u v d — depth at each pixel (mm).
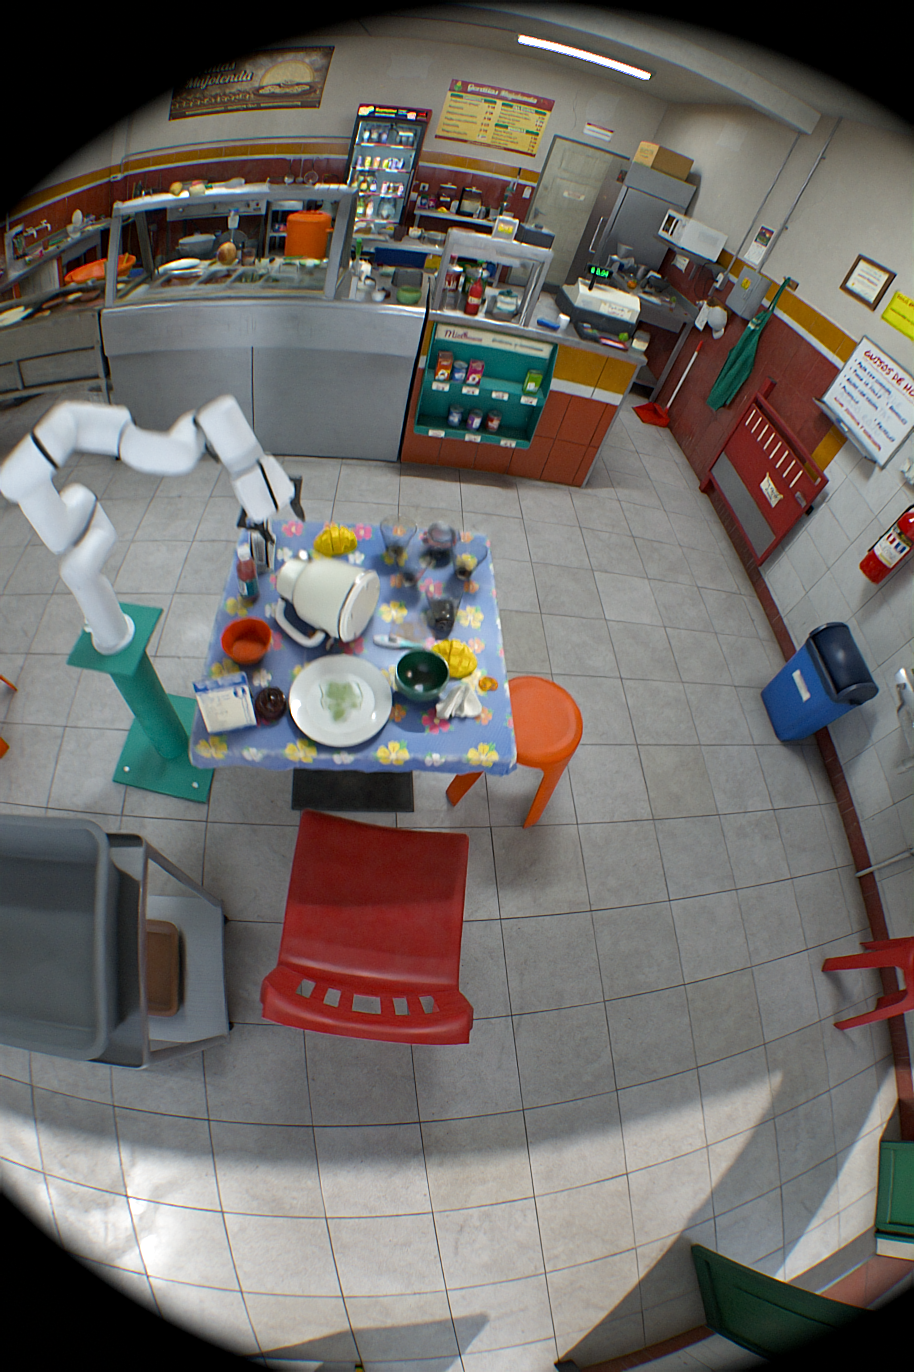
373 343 2084
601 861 1903
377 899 1229
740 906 1946
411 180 3499
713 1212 1260
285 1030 1332
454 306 2079
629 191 3088
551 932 1721
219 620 1136
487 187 4079
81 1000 641
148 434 688
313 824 1263
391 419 2497
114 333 1649
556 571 2610
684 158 2814
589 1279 1063
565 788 2018
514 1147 1306
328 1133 1197
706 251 2827
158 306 1631
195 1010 1165
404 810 1800
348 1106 1261
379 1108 1282
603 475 3211
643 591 2716
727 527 3283
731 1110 1496
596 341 2227
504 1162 1272
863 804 2201
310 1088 1259
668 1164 1352
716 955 1814
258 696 1043
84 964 676
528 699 1628
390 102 2968
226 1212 948
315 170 3547
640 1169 1330
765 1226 1232
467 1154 1263
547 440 2732
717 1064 1586
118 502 2129
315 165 3491
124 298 1629
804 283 2275
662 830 2034
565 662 2328
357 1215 1067
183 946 1245
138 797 1542
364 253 4155
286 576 1115
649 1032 1607
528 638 2340
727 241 2864
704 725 2366
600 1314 976
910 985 1457
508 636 2316
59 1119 900
